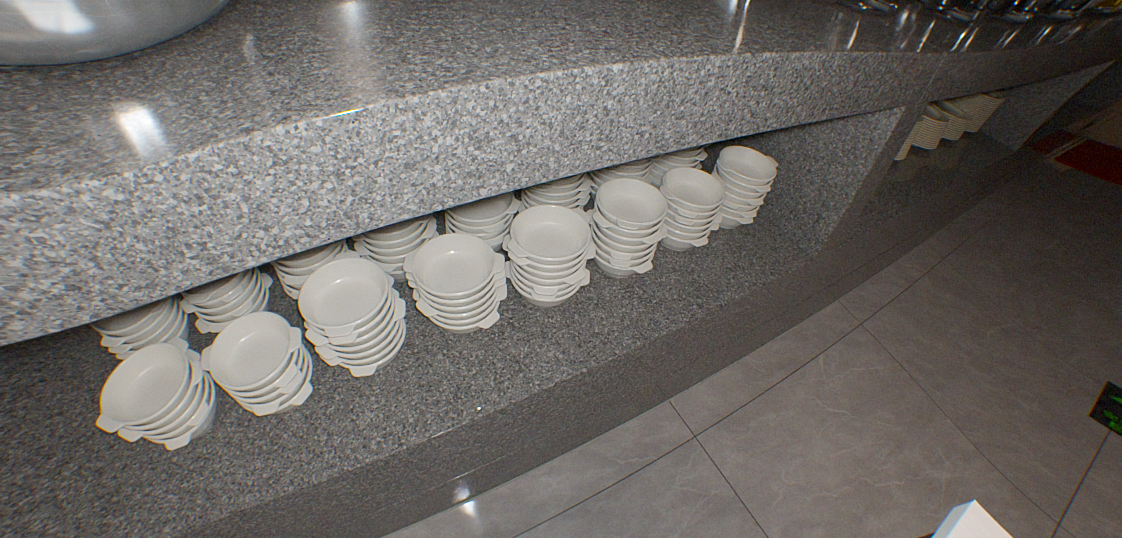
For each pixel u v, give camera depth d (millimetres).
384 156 301
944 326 1436
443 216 945
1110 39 1126
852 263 1228
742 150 986
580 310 827
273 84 286
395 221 345
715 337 987
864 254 1240
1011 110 1670
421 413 664
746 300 919
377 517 773
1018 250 1849
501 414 702
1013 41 864
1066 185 2480
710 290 891
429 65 315
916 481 1033
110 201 213
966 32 837
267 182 266
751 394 1196
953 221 1927
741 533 941
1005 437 1134
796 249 1005
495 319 734
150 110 257
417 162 318
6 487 503
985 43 778
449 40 353
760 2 592
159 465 542
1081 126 2483
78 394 592
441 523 908
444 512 922
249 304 658
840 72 504
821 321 1398
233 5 427
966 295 1567
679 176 934
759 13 539
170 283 270
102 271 236
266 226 287
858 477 1041
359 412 652
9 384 592
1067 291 1669
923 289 1560
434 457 697
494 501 954
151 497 512
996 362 1339
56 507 491
